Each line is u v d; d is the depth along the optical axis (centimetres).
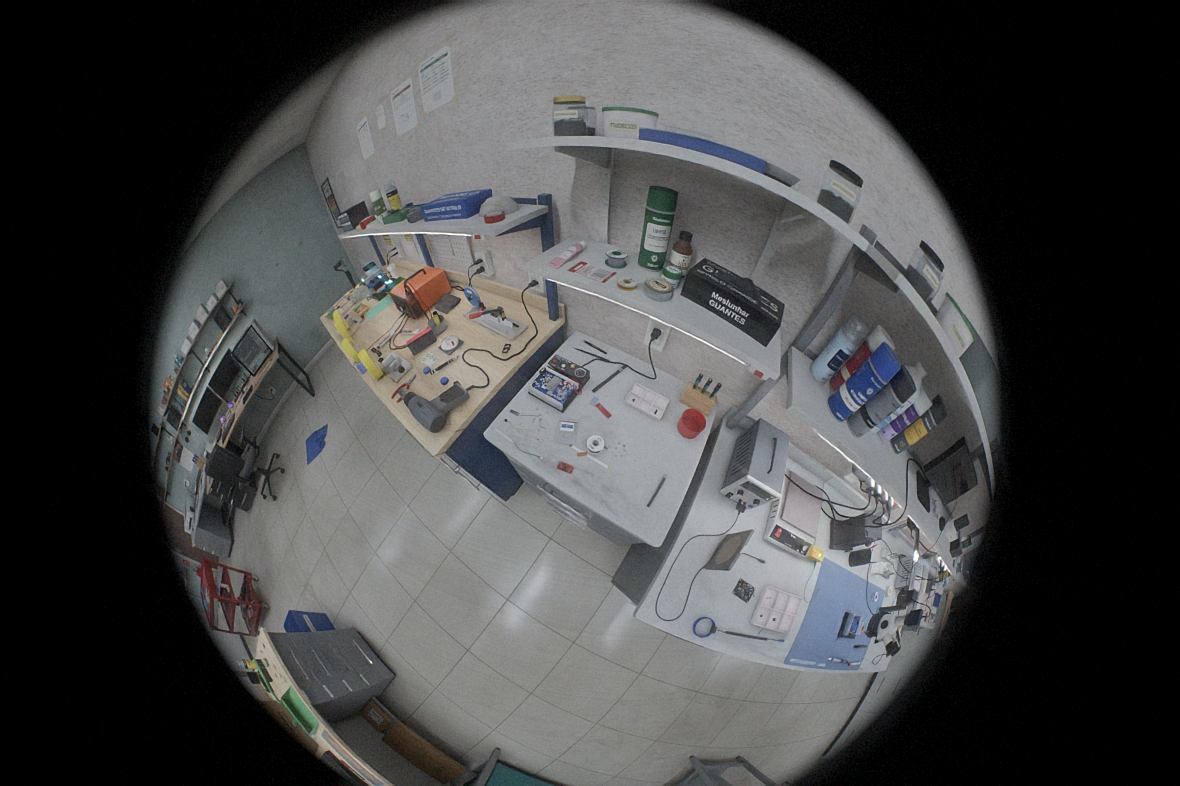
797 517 57.3
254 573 77.6
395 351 90.6
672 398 82.9
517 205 54.2
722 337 42.1
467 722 68.2
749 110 16.0
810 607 45.7
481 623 109.3
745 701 67.0
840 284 28.4
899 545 42.9
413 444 166.3
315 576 104.0
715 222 42.9
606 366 89.8
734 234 42.3
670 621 52.6
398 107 33.5
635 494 67.2
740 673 81.8
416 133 47.3
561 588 122.2
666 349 83.3
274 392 168.5
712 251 49.2
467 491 150.4
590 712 79.2
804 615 44.9
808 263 34.8
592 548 134.0
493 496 149.4
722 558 54.6
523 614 113.8
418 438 70.4
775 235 34.2
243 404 101.6
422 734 52.5
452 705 74.7
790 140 16.3
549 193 58.4
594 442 74.3
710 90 16.3
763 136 19.5
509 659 98.4
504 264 93.4
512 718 74.7
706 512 68.2
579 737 67.5
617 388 85.0
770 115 14.2
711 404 73.7
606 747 61.4
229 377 90.8
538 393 80.0
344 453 160.5
